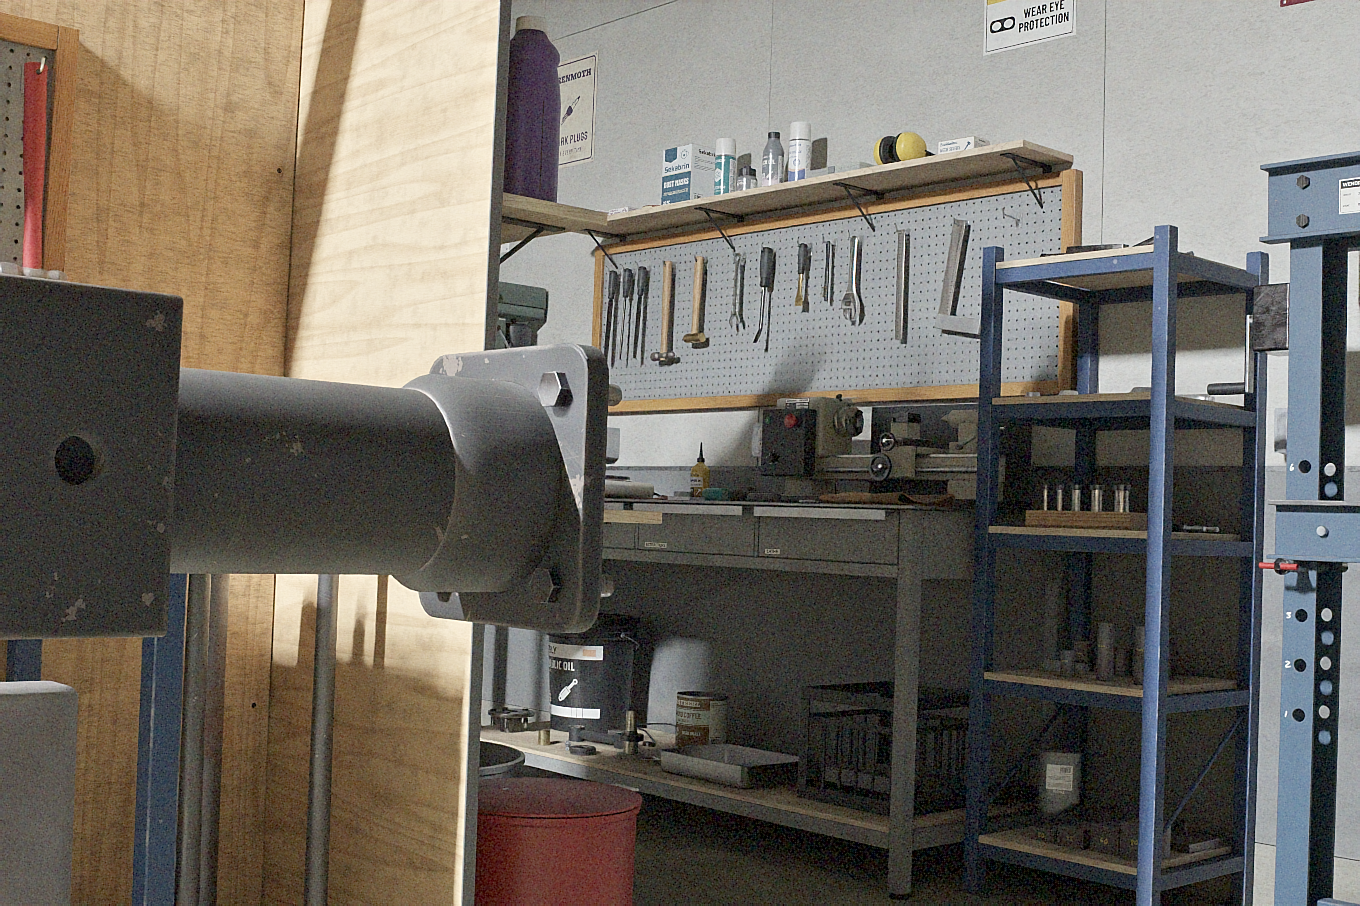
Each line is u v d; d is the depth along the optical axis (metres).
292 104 2.633
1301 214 3.192
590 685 5.025
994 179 4.296
